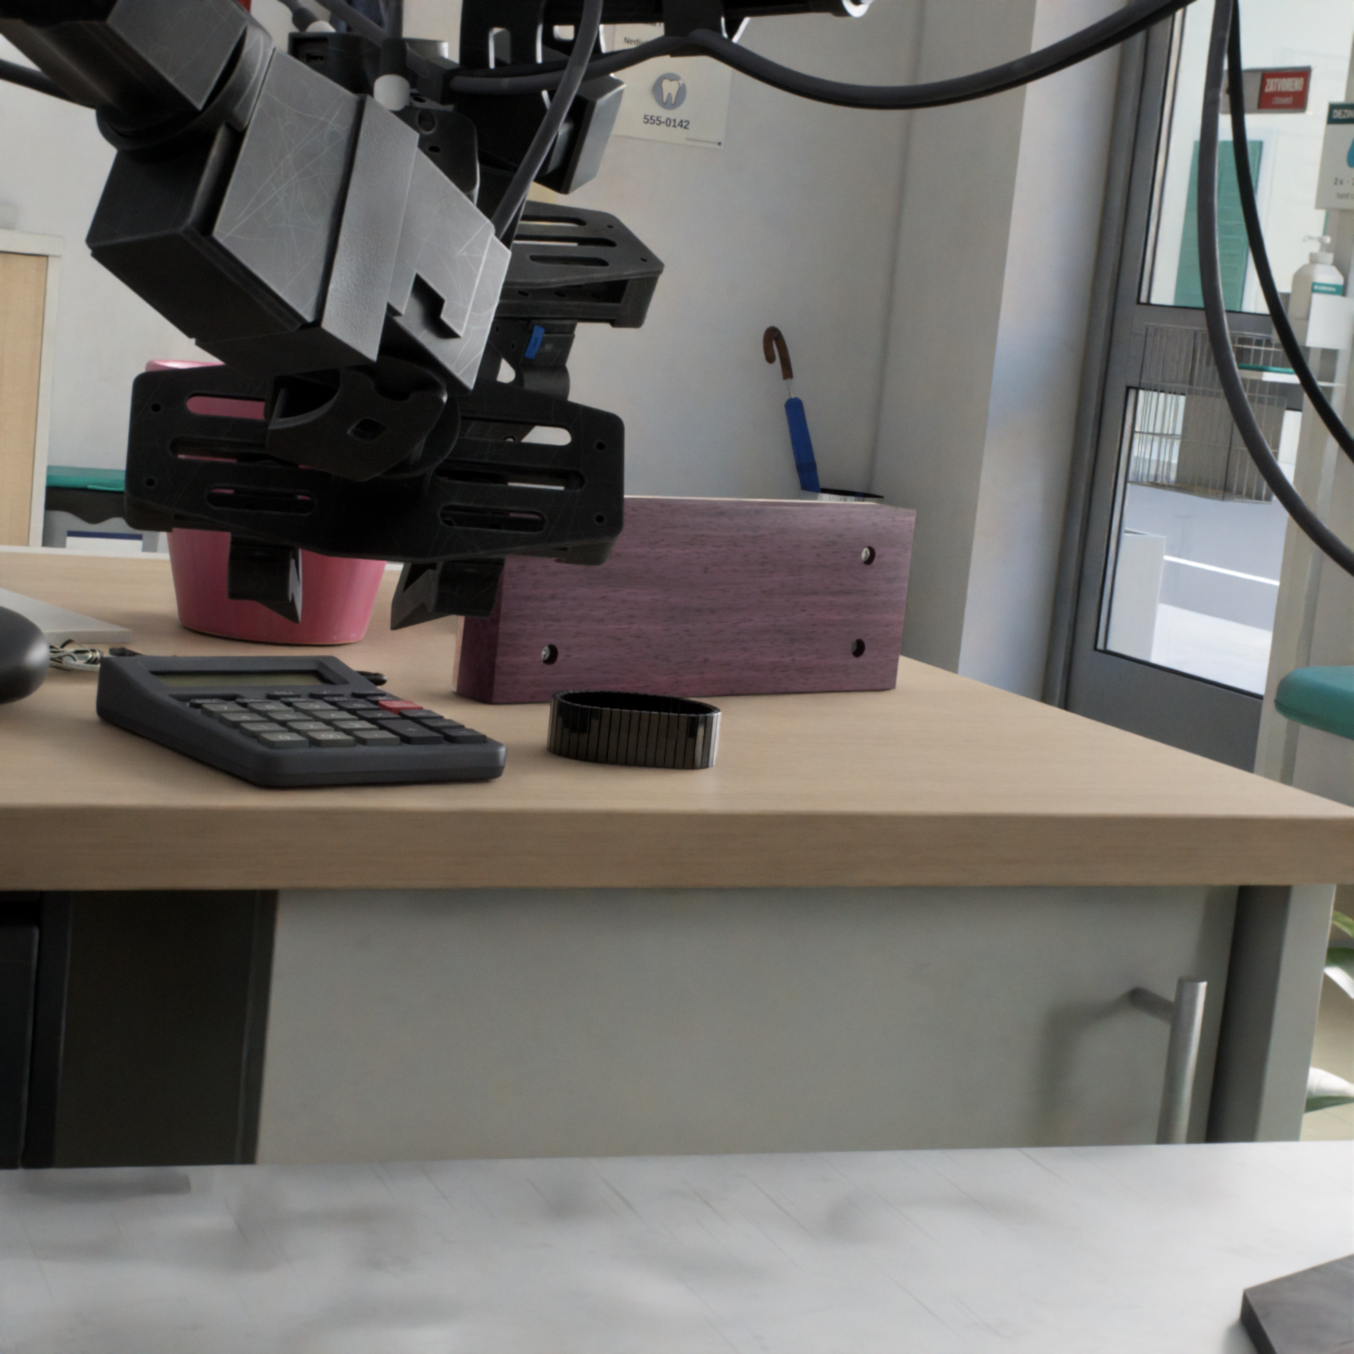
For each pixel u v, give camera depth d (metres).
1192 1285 0.860
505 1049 1.035
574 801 0.993
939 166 6.339
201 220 0.637
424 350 0.707
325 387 0.756
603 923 1.043
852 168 6.427
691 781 1.056
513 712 1.175
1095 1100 1.154
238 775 0.969
